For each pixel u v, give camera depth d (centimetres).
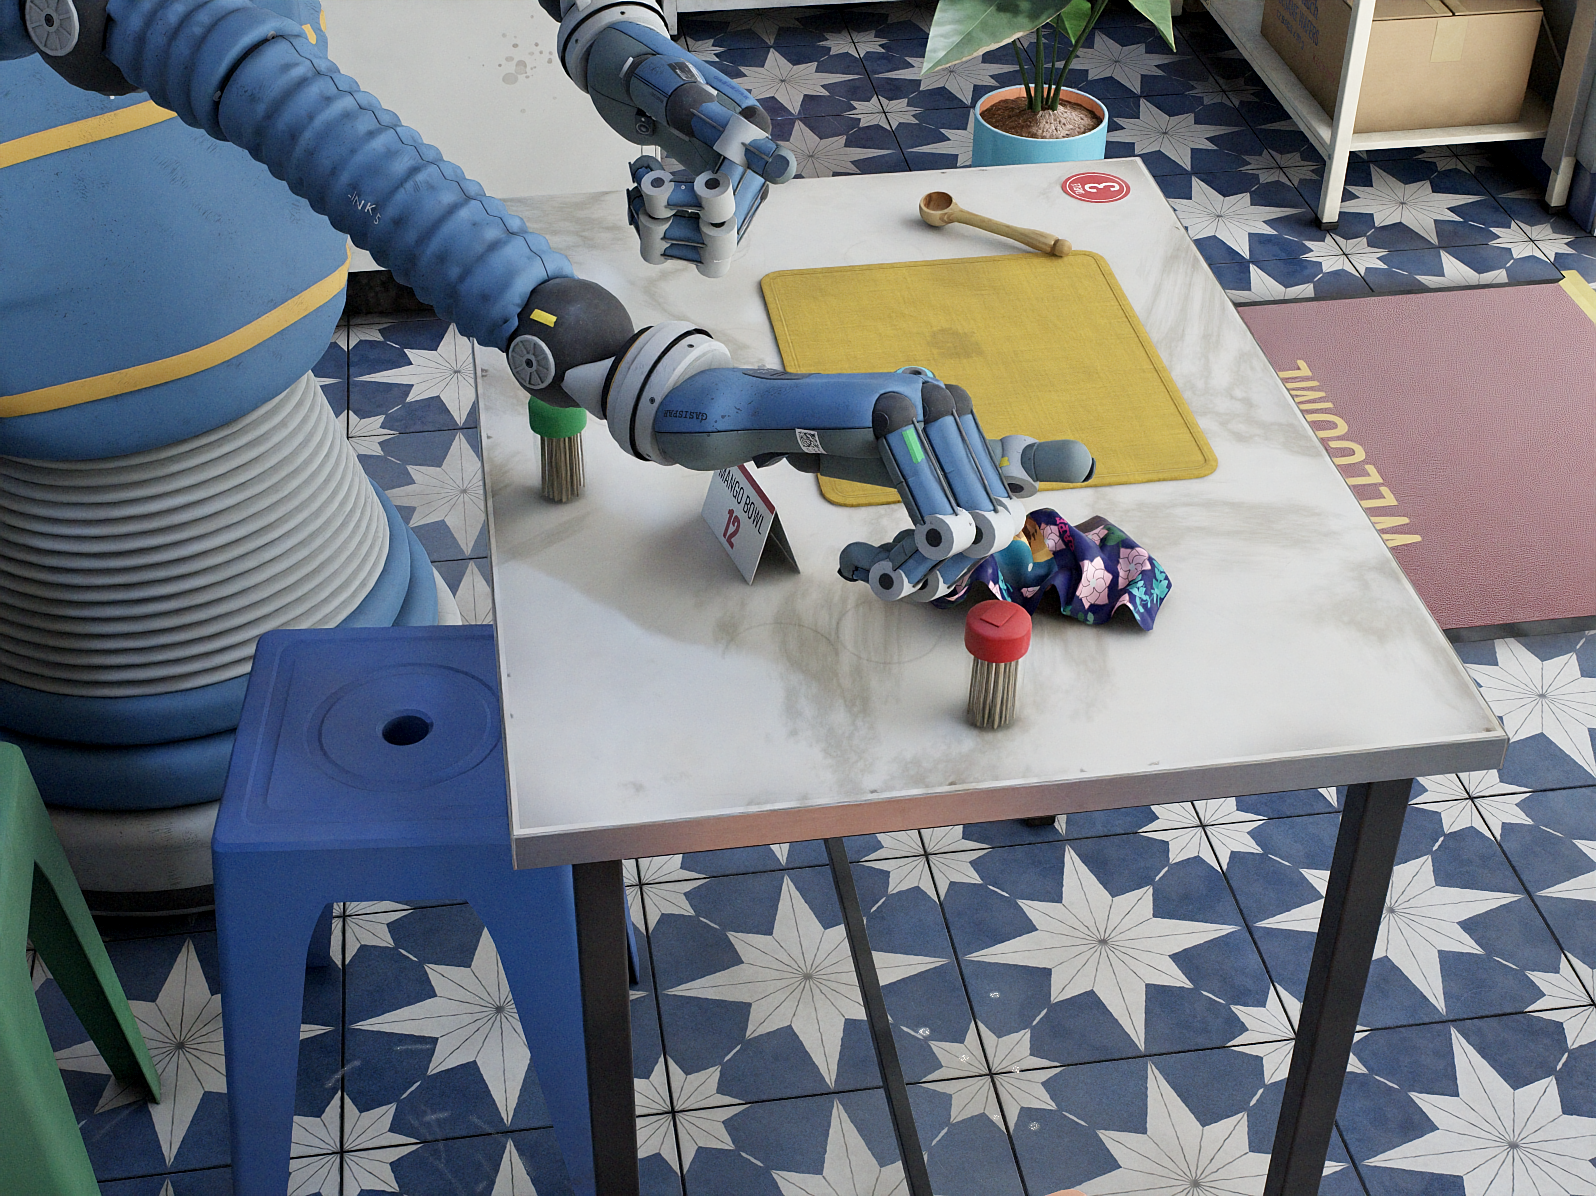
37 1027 165.4
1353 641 140.7
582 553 147.7
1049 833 234.2
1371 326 319.4
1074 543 142.1
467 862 169.1
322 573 220.4
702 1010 213.9
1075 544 142.0
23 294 191.6
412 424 297.4
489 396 163.5
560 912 172.2
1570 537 277.6
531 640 140.1
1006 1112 204.2
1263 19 371.0
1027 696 136.1
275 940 172.2
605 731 133.1
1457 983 217.6
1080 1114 204.1
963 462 128.4
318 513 220.2
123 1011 196.0
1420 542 276.5
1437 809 237.8
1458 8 333.9
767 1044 210.5
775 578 145.6
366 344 314.1
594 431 159.8
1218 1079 207.6
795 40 401.6
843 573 130.1
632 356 133.6
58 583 209.3
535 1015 177.7
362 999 214.7
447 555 273.5
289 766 174.2
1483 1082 207.6
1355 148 339.5
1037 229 185.3
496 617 142.1
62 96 186.3
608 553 147.7
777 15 410.8
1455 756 133.7
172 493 208.8
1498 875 229.8
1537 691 254.0
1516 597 267.5
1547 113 348.1
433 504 282.3
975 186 191.6
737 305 174.6
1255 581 145.8
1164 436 159.3
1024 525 144.5
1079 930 222.9
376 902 225.3
